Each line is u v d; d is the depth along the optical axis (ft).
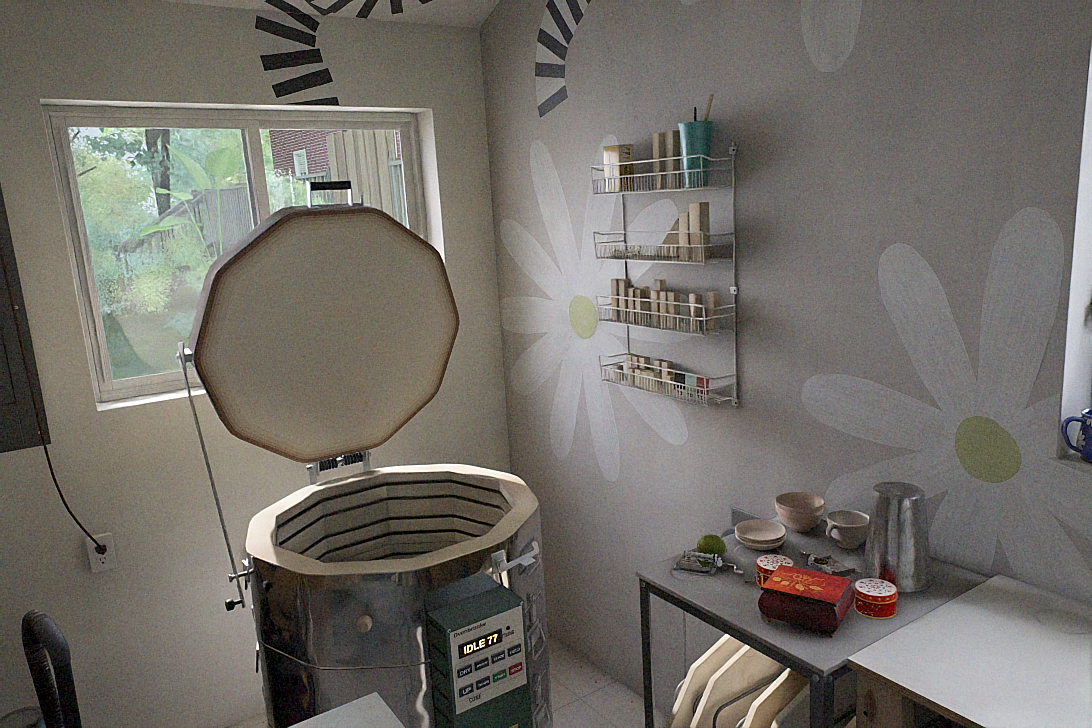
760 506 7.497
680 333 7.998
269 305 6.965
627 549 9.297
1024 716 4.258
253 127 9.169
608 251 8.098
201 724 9.318
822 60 6.241
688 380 7.528
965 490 5.852
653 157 7.534
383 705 3.760
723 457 7.787
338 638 5.926
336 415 7.685
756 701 5.851
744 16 6.775
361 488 7.889
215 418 8.941
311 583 5.865
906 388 6.097
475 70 10.143
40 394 7.992
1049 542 5.441
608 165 7.853
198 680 9.230
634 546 9.179
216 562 9.159
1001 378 5.516
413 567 5.863
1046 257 5.171
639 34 7.814
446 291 7.911
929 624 5.145
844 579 5.327
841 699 6.025
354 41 9.253
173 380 9.050
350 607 5.876
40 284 7.883
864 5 5.901
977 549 5.853
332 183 7.008
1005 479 5.606
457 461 10.745
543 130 9.336
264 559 6.153
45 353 7.980
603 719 9.186
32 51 7.621
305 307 7.153
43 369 7.989
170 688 9.071
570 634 10.626
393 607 5.869
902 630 5.091
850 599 5.266
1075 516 5.283
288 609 6.059
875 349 6.257
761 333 7.154
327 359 7.439
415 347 7.925
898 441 6.222
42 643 6.516
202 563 9.075
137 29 8.058
